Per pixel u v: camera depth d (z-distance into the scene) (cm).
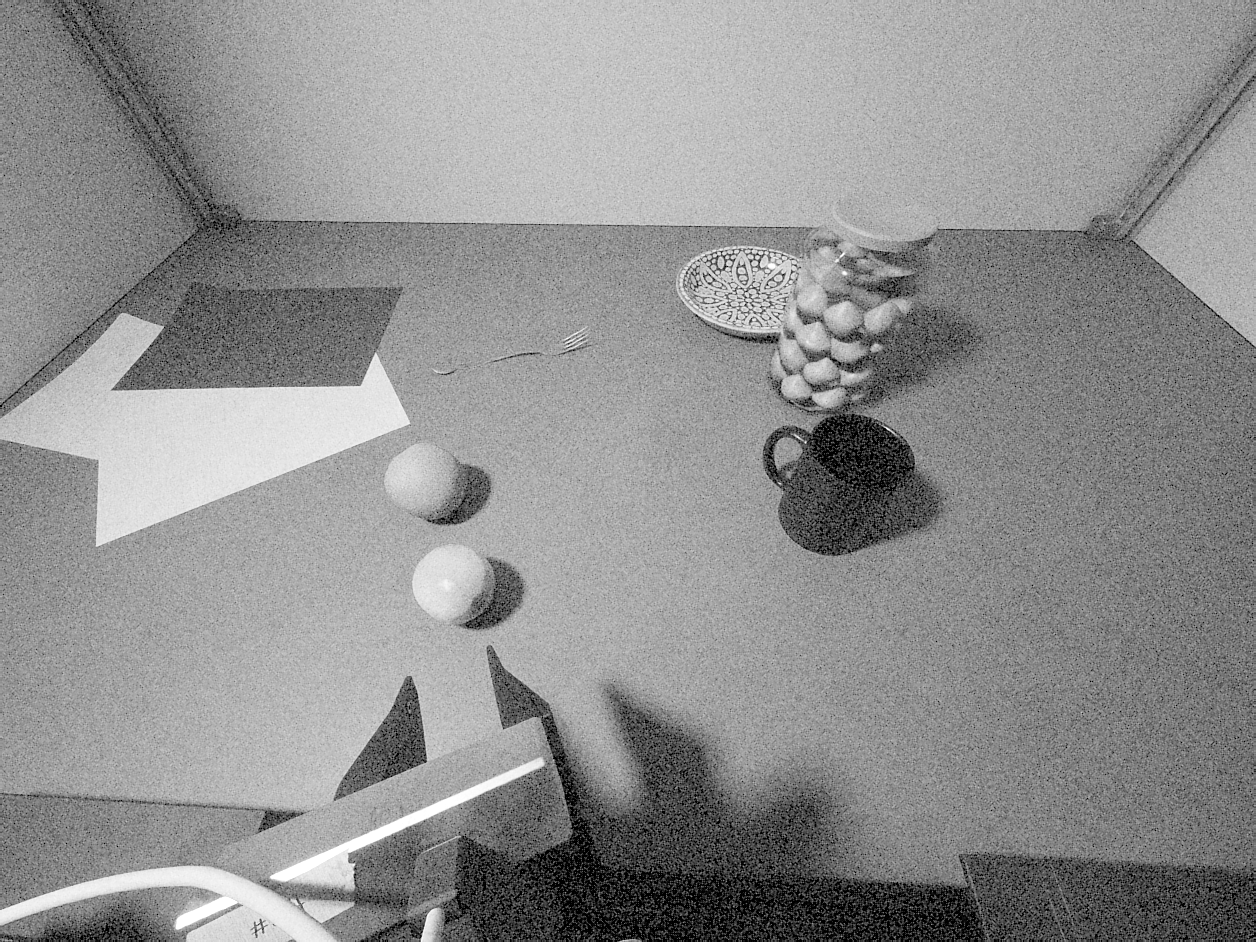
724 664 39.3
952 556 44.8
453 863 11.9
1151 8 59.3
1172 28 60.6
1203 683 38.0
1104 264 73.7
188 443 54.2
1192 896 27.8
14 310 59.3
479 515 48.1
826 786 34.2
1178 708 36.9
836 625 41.1
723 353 62.4
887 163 73.6
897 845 32.2
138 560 45.6
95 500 49.8
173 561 45.5
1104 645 39.8
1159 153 70.8
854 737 36.0
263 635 41.2
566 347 63.1
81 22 63.2
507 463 52.0
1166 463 50.9
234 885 11.3
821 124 70.2
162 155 75.7
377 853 12.4
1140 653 39.4
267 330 66.2
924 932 27.4
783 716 37.0
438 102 70.5
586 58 65.8
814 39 63.1
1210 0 58.5
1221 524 46.5
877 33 62.3
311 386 59.5
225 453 53.2
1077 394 57.2
